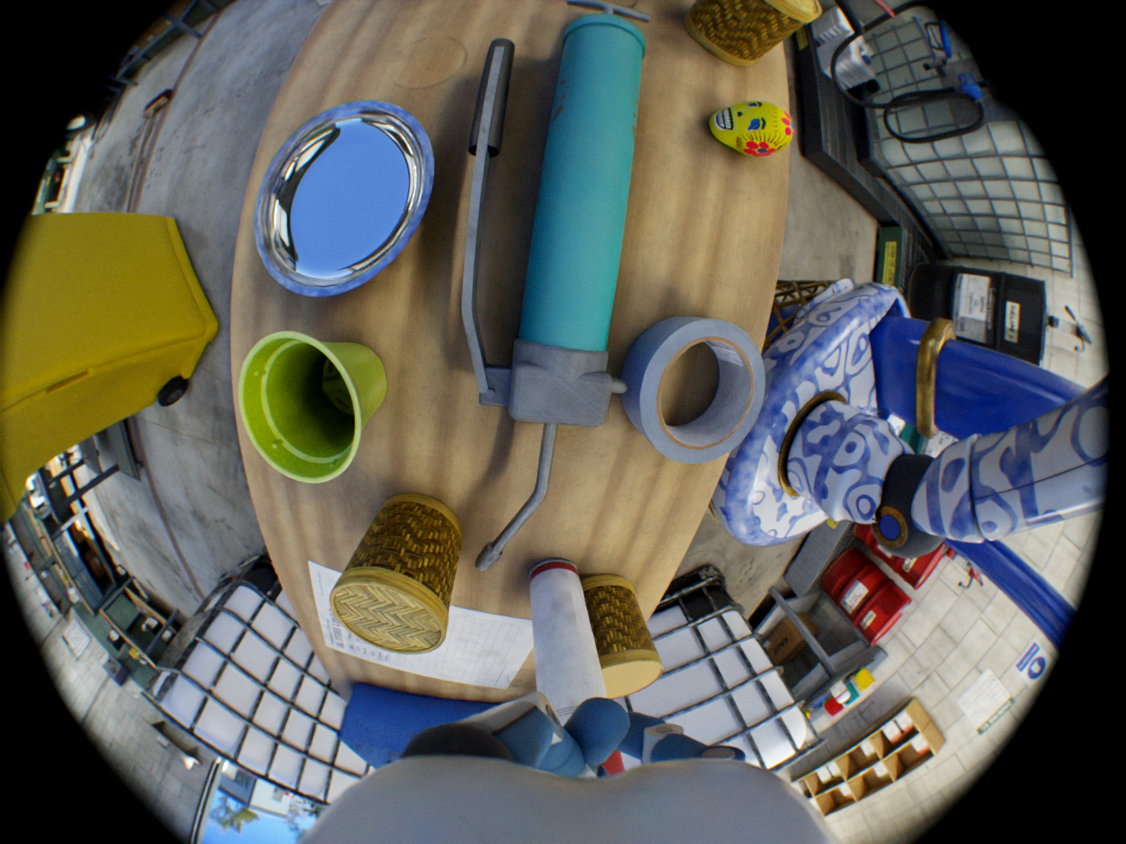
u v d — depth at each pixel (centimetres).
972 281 54.0
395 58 13.9
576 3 11.3
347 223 17.9
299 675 97.2
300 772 55.7
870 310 29.9
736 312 24.2
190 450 110.0
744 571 170.1
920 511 15.5
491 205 20.0
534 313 18.2
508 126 17.8
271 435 16.6
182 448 108.8
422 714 36.6
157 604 158.2
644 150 19.2
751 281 23.3
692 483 29.4
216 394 103.7
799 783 91.1
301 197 16.5
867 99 52.8
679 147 19.1
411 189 17.7
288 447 17.4
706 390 26.3
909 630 91.5
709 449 23.0
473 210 16.6
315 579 29.8
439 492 27.1
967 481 10.7
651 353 20.6
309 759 65.0
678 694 103.1
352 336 22.0
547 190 16.1
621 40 11.4
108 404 46.6
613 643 24.0
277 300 20.1
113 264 35.2
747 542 40.9
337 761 76.6
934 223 75.7
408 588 17.5
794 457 32.7
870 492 21.8
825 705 111.4
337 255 18.6
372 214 18.0
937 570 88.1
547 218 16.5
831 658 115.9
